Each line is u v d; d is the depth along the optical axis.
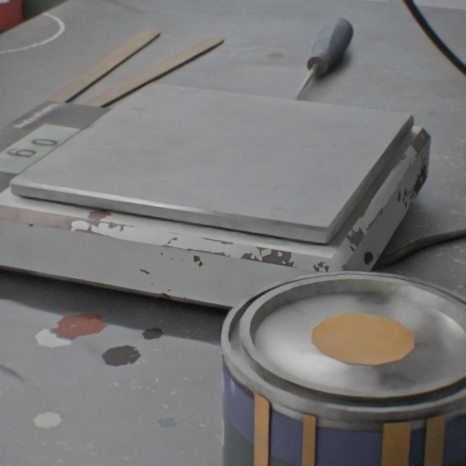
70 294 0.720
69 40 1.208
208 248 0.671
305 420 0.400
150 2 1.345
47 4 2.884
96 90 1.066
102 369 0.644
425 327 0.447
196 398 0.618
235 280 0.670
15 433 0.590
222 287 0.675
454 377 0.409
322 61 1.093
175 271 0.682
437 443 0.403
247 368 0.425
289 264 0.655
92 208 0.710
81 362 0.650
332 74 1.110
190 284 0.682
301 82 1.088
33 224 0.704
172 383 0.631
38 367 0.646
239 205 0.684
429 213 0.828
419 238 0.792
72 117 0.901
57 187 0.708
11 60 1.147
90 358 0.654
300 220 0.666
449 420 0.403
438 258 0.765
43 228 0.703
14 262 0.720
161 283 0.688
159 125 0.803
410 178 0.792
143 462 0.569
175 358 0.654
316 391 0.402
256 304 0.456
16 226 0.709
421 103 1.036
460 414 0.405
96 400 0.617
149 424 0.597
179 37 1.219
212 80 1.093
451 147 0.942
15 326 0.685
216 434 0.590
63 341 0.670
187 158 0.749
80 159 0.747
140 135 0.785
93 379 0.635
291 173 0.727
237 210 0.678
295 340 0.439
